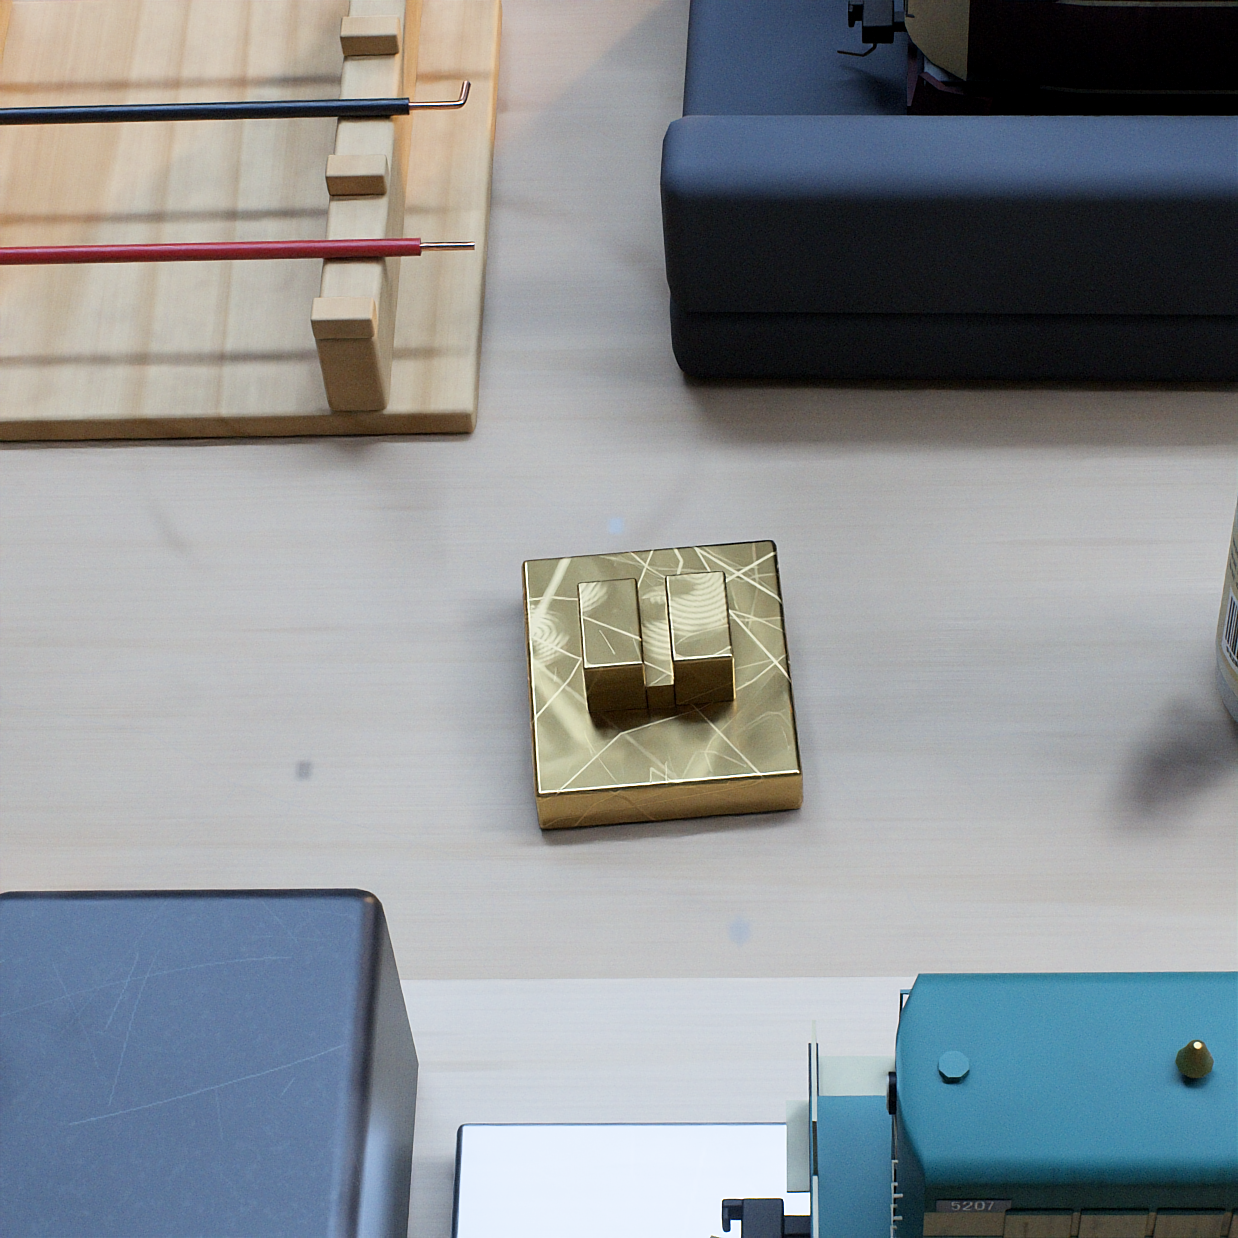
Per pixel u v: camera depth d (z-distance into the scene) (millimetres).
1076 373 434
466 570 427
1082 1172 290
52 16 484
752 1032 371
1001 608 417
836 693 412
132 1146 325
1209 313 422
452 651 419
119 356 445
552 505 432
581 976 391
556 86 476
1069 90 426
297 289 450
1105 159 407
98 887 402
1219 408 434
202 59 477
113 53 479
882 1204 318
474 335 443
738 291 425
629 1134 357
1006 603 418
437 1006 375
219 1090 328
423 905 398
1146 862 395
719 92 451
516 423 440
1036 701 409
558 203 463
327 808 407
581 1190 353
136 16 483
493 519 431
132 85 475
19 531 435
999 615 417
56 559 432
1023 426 434
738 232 416
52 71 478
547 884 398
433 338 443
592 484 433
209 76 475
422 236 454
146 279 453
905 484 430
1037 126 411
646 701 401
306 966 336
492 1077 370
